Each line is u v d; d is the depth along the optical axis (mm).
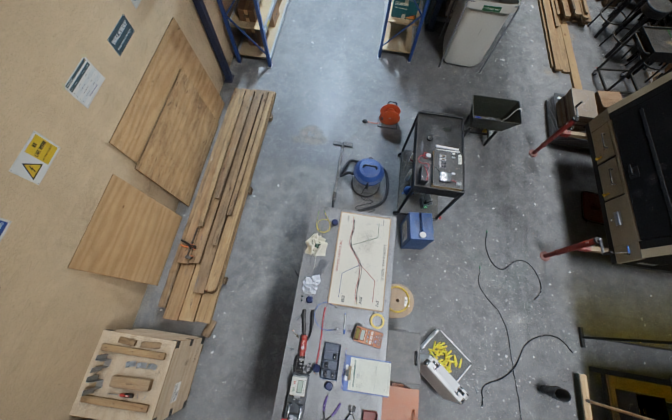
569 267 3359
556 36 4620
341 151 3745
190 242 3149
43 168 1887
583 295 3250
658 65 4569
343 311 2252
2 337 1796
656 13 3939
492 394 2873
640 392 2764
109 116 2331
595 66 4518
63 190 2044
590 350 3048
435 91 4231
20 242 1818
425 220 3053
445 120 3030
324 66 4331
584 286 3286
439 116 3046
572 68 4434
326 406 2024
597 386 2929
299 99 4095
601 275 3338
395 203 3574
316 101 4093
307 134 3890
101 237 2401
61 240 2084
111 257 2518
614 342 3084
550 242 3460
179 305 2952
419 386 2876
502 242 3440
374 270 2357
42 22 1758
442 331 3065
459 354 2877
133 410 2182
